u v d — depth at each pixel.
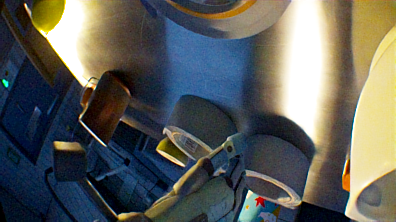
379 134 0.065
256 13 0.091
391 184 0.100
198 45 0.209
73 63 0.579
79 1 0.258
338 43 0.118
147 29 0.232
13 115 2.071
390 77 0.061
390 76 0.062
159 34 0.228
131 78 0.376
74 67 0.612
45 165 2.689
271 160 0.245
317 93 0.165
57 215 2.517
